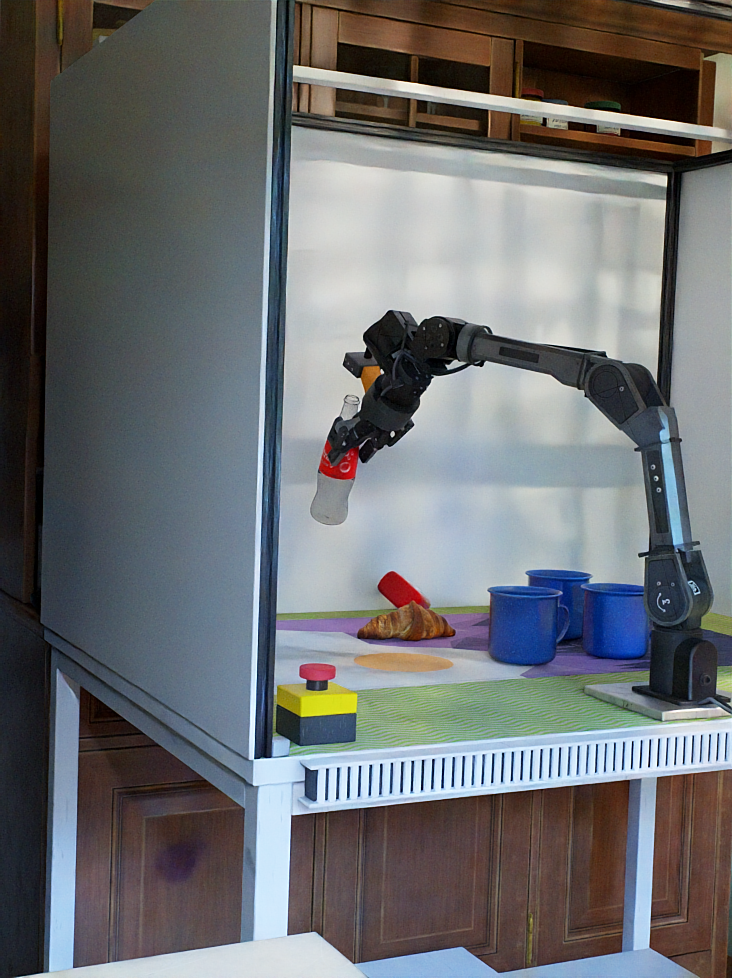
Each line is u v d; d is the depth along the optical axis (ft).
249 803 4.905
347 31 8.975
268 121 4.634
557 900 9.454
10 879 8.638
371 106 9.210
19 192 8.482
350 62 9.997
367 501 8.238
